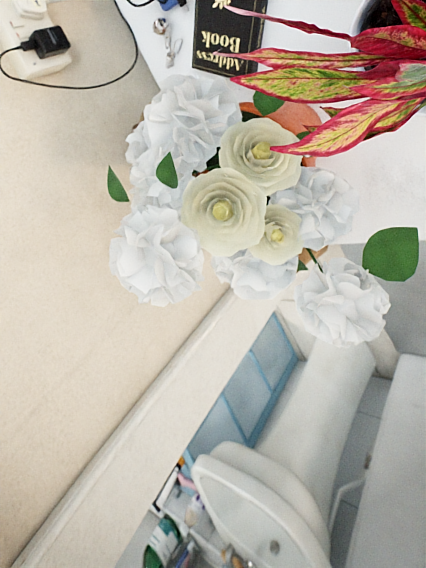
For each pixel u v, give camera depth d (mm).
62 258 598
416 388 1430
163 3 596
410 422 1337
